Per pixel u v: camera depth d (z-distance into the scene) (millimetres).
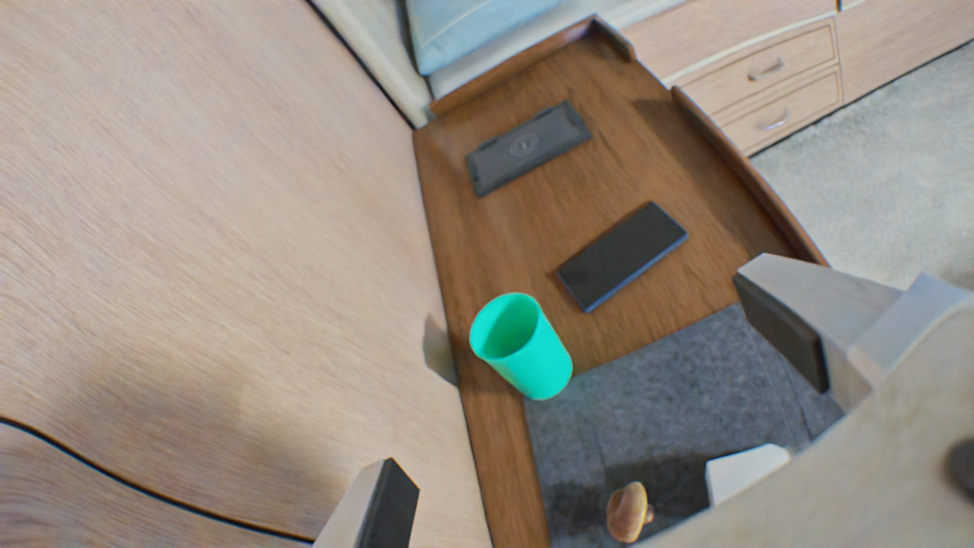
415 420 457
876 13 796
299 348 351
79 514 133
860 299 56
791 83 988
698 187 558
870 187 982
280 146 455
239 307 309
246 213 361
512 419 528
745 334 441
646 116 661
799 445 332
